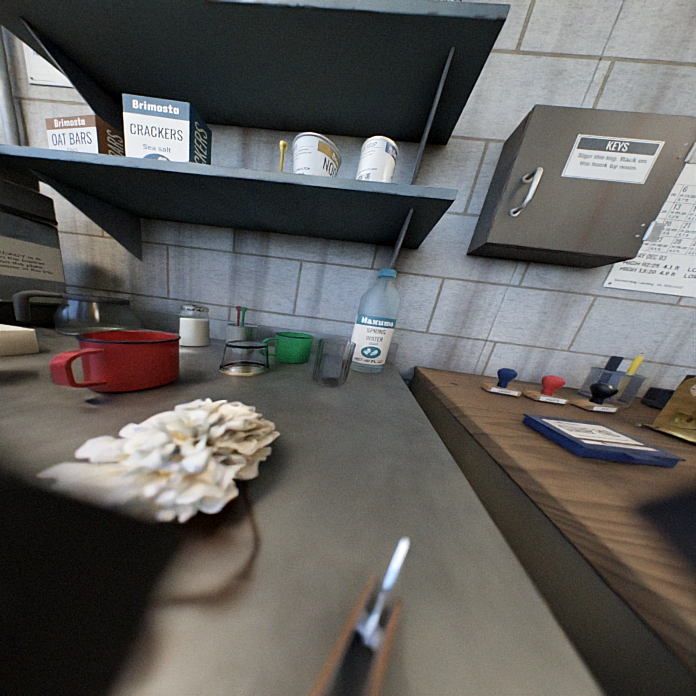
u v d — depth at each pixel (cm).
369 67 33.4
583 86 41.8
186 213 47.8
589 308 51.9
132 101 36.6
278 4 27.8
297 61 33.9
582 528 13.7
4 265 39.7
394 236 45.5
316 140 32.8
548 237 41.5
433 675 6.8
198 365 34.7
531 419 27.2
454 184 47.7
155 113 37.0
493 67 42.2
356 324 43.5
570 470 19.0
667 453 22.1
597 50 40.4
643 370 54.6
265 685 6.3
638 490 17.5
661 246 47.2
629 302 50.9
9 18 33.1
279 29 30.2
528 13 39.9
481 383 47.9
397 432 21.7
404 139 45.6
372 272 53.8
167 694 5.9
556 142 37.7
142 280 59.2
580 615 13.1
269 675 6.4
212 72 37.2
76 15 31.7
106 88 42.8
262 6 28.1
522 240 42.0
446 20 27.2
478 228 47.4
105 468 10.5
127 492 8.8
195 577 8.5
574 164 38.3
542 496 16.6
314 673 6.6
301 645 7.1
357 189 30.7
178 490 10.0
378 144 31.4
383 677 6.7
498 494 21.3
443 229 50.1
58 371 17.7
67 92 49.1
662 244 47.1
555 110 36.6
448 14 26.8
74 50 36.5
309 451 17.0
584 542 13.4
